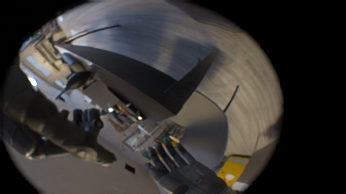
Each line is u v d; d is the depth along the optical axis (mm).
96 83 192
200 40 270
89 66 148
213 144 272
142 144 3936
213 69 420
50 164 545
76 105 4499
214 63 368
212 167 163
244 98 330
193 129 558
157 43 529
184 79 103
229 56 217
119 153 3506
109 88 180
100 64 108
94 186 793
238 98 391
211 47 265
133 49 779
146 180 2180
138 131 4161
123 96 179
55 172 481
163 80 102
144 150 3543
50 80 2696
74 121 82
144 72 106
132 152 3778
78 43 1290
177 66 668
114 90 190
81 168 1110
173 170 108
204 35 206
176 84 98
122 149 3772
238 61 185
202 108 359
